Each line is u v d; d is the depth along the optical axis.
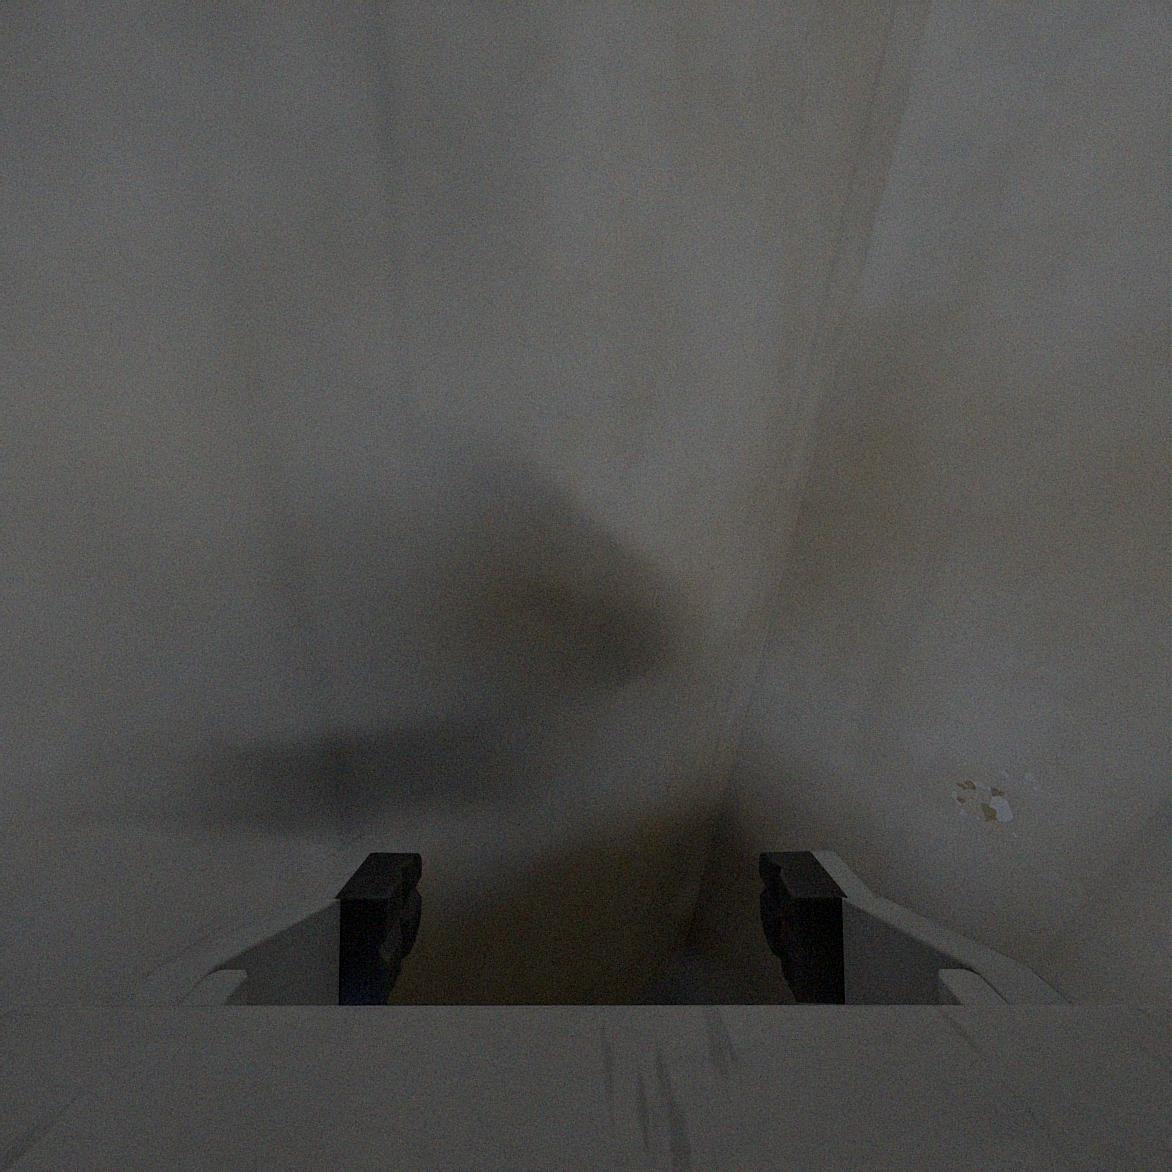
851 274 0.302
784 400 0.298
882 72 0.249
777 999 0.523
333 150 0.109
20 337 0.088
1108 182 0.231
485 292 0.144
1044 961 0.329
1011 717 0.309
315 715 0.153
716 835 0.531
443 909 0.236
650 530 0.247
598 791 0.306
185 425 0.107
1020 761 0.311
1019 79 0.243
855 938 0.081
